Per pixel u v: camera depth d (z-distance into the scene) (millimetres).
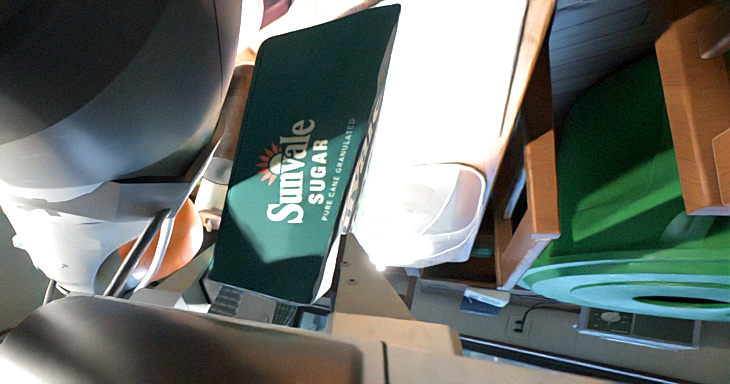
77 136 63
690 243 608
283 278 85
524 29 322
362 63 72
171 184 94
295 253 82
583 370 1270
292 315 2141
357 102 73
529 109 505
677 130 348
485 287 1263
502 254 746
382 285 67
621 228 702
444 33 346
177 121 76
